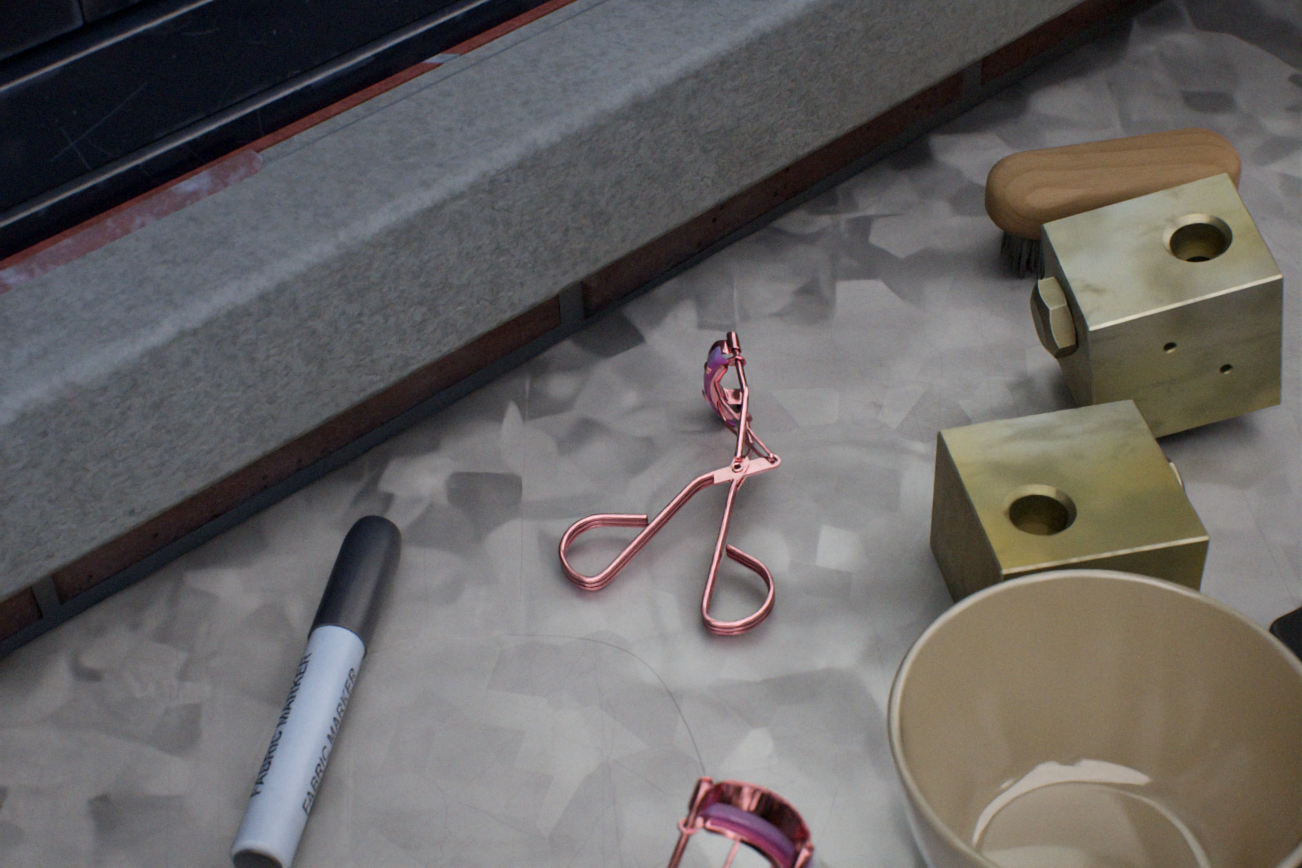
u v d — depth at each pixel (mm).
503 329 811
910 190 855
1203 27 931
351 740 662
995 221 799
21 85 647
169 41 674
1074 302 700
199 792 650
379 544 698
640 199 752
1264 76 901
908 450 744
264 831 616
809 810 633
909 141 925
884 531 716
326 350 688
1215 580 692
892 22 795
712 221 859
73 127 666
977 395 763
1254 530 708
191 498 748
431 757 655
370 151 703
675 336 796
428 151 701
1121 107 890
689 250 859
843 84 794
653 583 704
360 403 713
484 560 716
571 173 722
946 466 671
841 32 778
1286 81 897
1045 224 723
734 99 758
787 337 792
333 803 644
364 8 718
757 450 731
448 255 703
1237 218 706
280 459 767
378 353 705
